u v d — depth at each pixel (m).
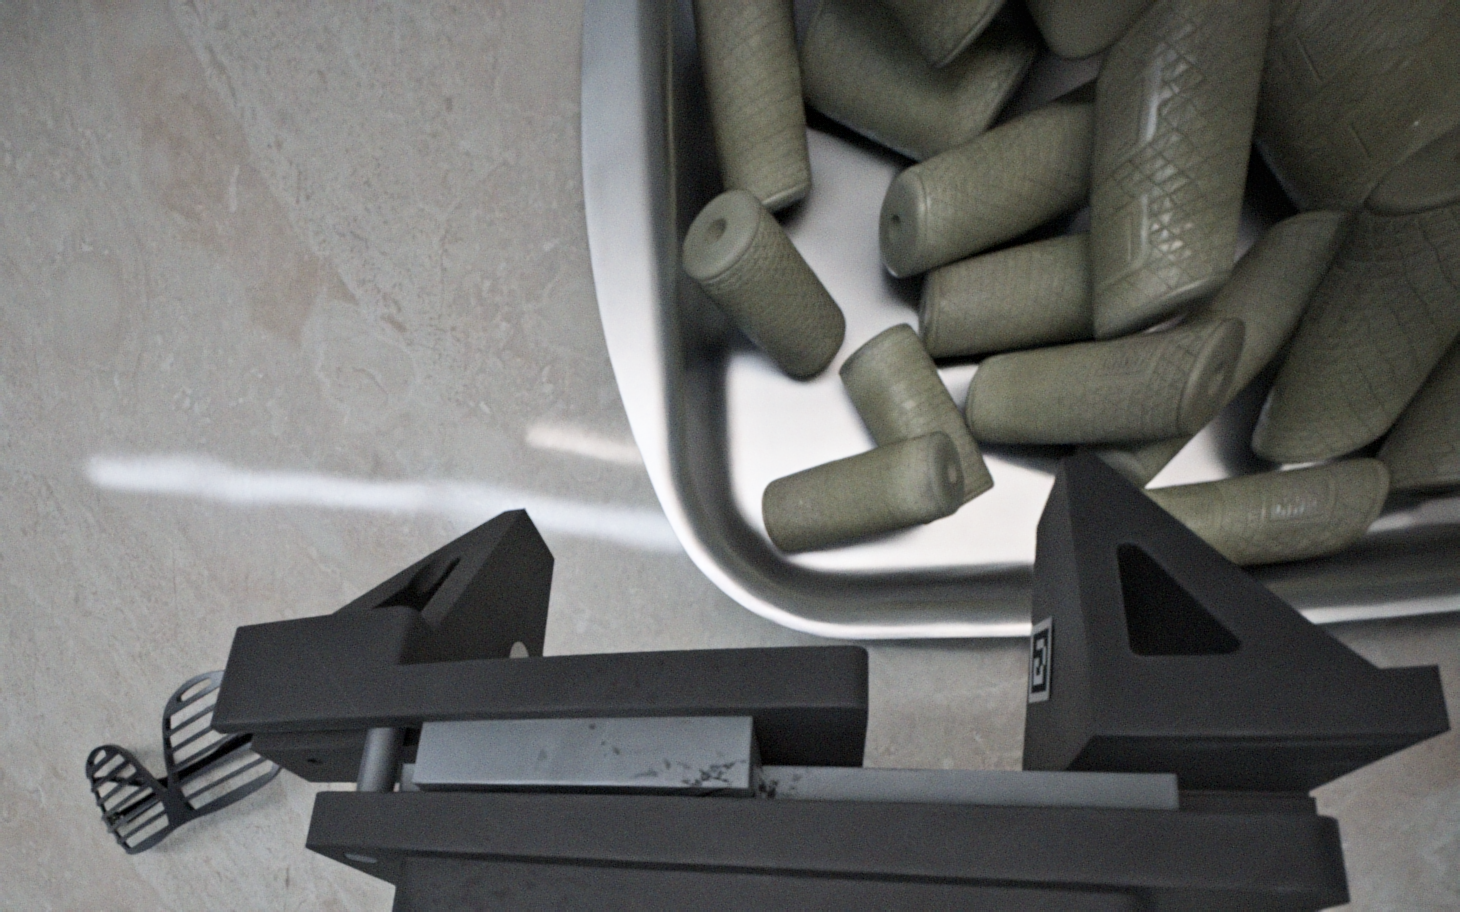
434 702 0.091
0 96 0.295
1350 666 0.077
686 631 0.280
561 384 0.264
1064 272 0.188
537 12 0.228
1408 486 0.185
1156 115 0.160
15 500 0.360
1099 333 0.181
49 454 0.345
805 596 0.213
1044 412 0.194
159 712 0.372
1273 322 0.180
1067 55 0.165
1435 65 0.162
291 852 0.372
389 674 0.095
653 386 0.202
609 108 0.182
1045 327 0.197
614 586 0.283
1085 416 0.187
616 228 0.191
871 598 0.237
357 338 0.281
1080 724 0.090
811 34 0.191
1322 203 0.179
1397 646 0.211
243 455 0.313
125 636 0.364
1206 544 0.086
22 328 0.327
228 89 0.265
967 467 0.211
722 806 0.075
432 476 0.291
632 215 0.188
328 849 0.094
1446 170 0.153
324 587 0.321
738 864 0.073
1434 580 0.164
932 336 0.206
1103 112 0.167
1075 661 0.092
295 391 0.296
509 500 0.285
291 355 0.291
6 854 0.449
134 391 0.319
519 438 0.276
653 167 0.184
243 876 0.387
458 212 0.254
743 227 0.181
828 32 0.189
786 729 0.080
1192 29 0.154
